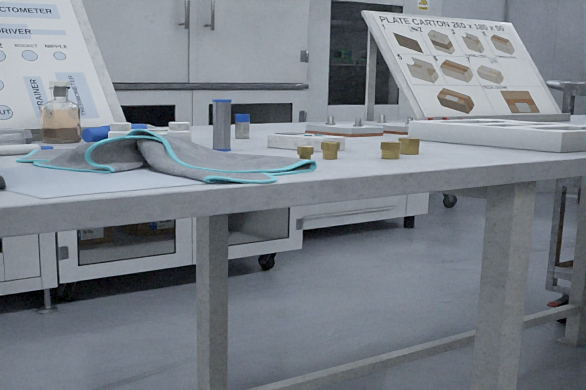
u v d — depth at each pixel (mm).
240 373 2075
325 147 929
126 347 2258
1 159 892
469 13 5275
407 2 3644
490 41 1875
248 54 2831
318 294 2843
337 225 4154
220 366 1551
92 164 778
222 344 1544
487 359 1053
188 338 2346
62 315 2545
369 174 799
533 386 2004
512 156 1002
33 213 600
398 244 3706
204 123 2778
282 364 2146
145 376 2042
